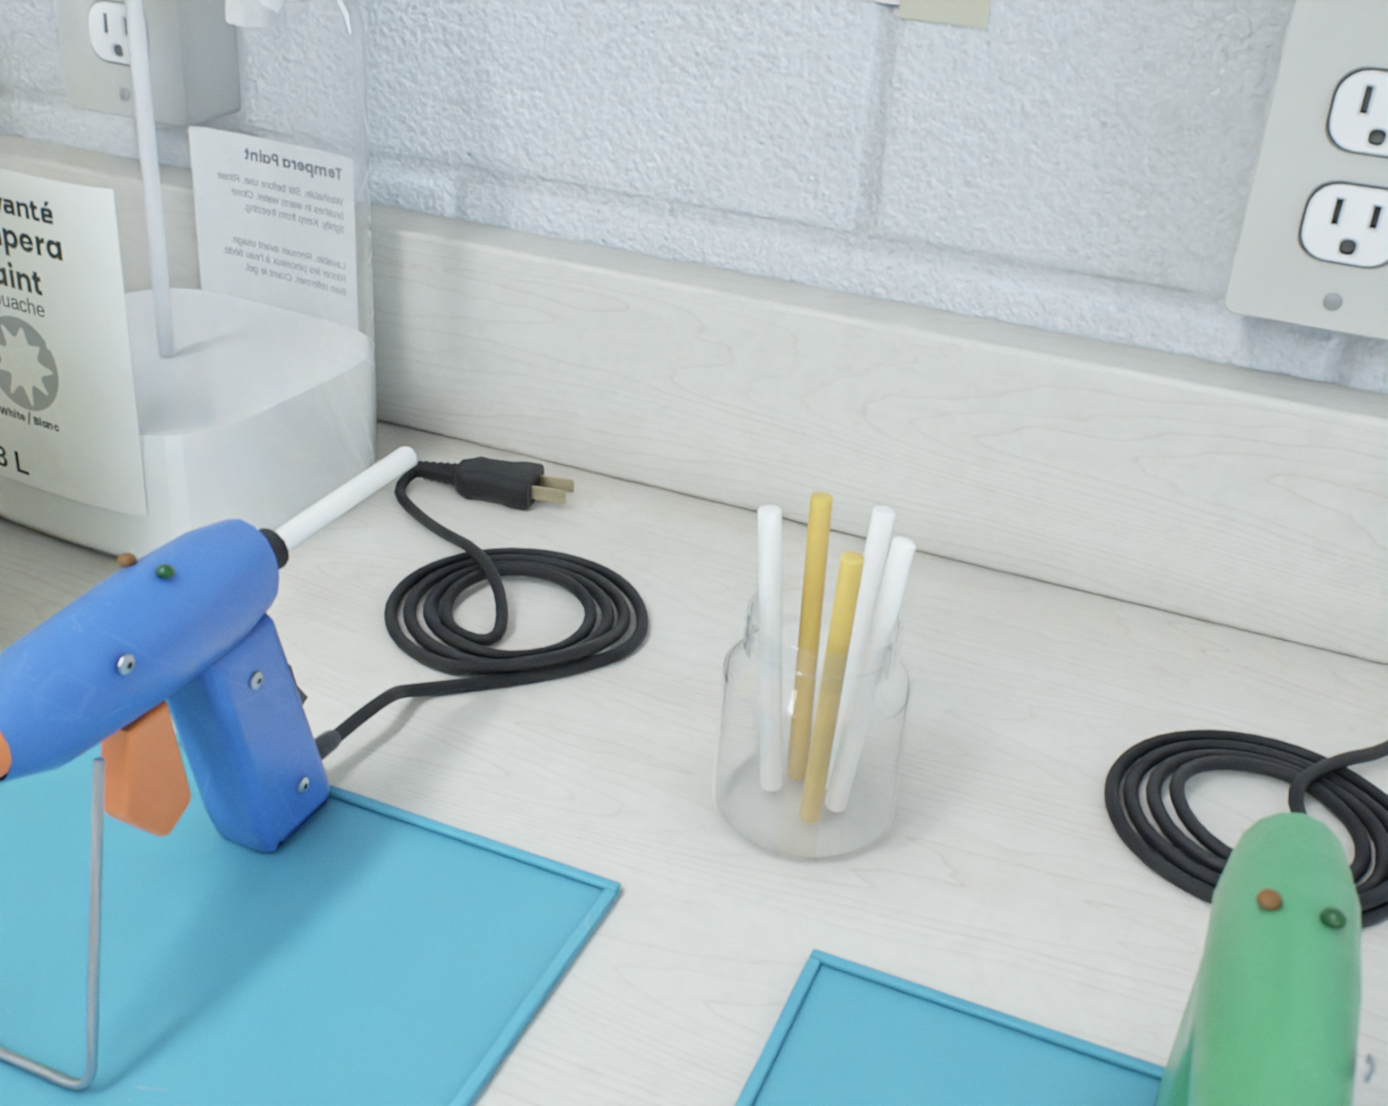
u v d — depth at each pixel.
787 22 0.629
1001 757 0.528
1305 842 0.314
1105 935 0.450
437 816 0.480
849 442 0.654
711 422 0.677
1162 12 0.571
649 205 0.691
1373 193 0.529
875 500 0.660
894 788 0.508
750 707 0.546
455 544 0.625
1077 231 0.616
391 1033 0.396
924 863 0.474
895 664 0.579
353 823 0.472
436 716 0.529
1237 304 0.564
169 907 0.433
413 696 0.533
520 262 0.683
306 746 0.456
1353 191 0.531
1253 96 0.570
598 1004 0.413
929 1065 0.398
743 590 0.623
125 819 0.396
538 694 0.545
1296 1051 0.263
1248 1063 0.263
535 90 0.687
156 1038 0.390
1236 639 0.612
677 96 0.661
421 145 0.722
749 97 0.648
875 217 0.648
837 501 0.667
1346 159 0.530
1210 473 0.597
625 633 0.587
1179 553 0.615
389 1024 0.399
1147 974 0.436
